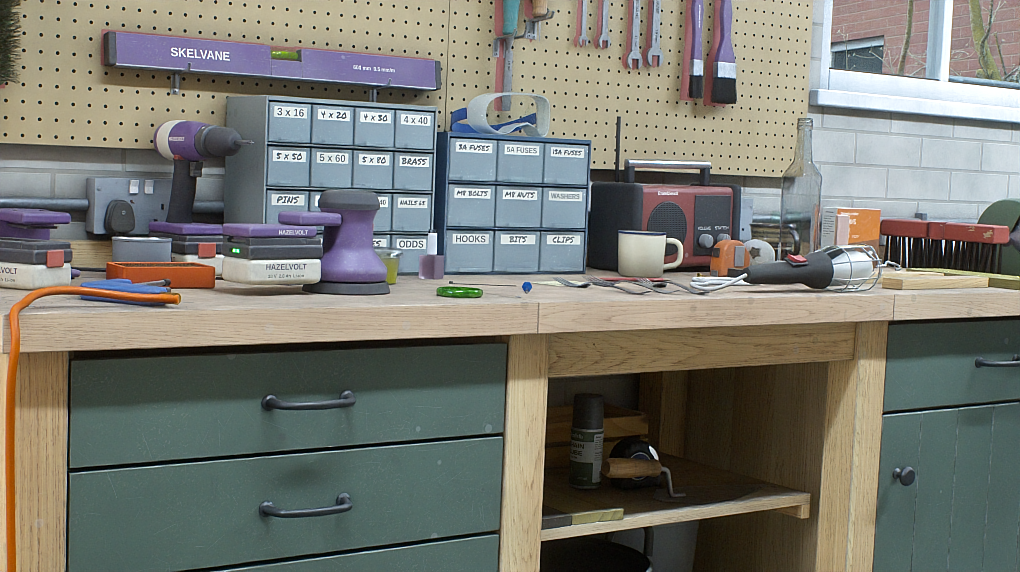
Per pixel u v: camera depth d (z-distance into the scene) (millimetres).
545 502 2305
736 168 3005
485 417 2007
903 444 2523
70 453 1675
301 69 2384
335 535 1887
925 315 2476
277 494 1833
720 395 2814
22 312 1604
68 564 1686
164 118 2289
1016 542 2739
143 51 2229
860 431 2452
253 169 2256
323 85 2444
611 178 2849
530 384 2044
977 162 3492
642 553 2463
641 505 2382
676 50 2883
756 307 2243
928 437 2560
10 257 1864
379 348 1900
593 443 2478
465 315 1934
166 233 2214
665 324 2139
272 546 1836
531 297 2068
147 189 2259
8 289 1862
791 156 3093
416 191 2382
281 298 1895
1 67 2093
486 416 2008
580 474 2482
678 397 2879
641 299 2111
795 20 3064
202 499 1775
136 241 2060
